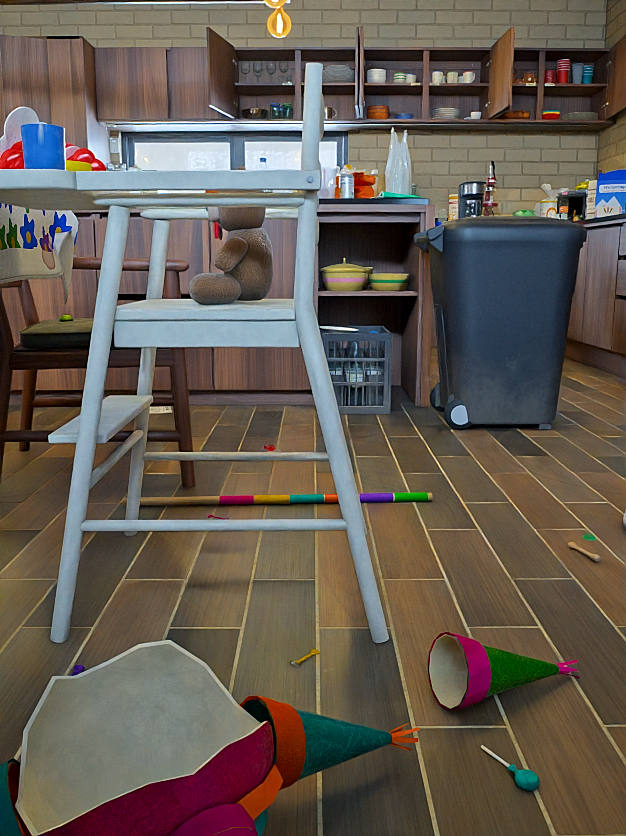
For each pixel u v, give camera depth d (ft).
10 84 16.904
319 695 3.611
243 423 9.806
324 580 4.929
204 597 4.676
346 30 18.937
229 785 2.222
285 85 18.221
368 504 6.491
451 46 19.018
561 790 2.942
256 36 18.968
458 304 9.030
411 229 11.369
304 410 10.676
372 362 12.722
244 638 4.161
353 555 4.095
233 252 4.269
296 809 2.844
